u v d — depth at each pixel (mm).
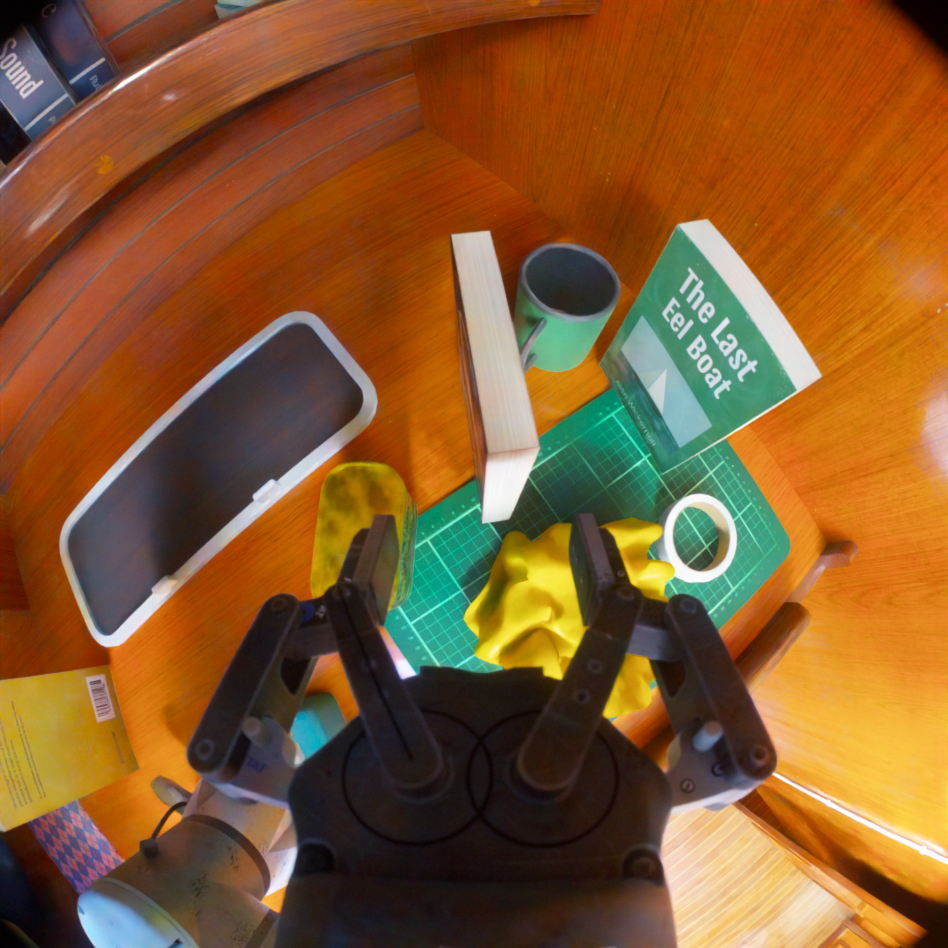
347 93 368
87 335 358
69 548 336
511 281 407
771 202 208
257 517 350
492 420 178
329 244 421
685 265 215
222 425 367
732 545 324
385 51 343
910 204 120
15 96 65
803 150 159
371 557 133
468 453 364
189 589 334
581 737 72
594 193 350
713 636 98
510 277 408
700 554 341
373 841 61
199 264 417
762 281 261
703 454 362
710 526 347
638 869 54
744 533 345
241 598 334
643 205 312
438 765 69
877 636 317
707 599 332
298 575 340
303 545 345
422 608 332
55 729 210
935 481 196
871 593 308
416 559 341
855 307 200
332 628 107
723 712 79
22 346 288
